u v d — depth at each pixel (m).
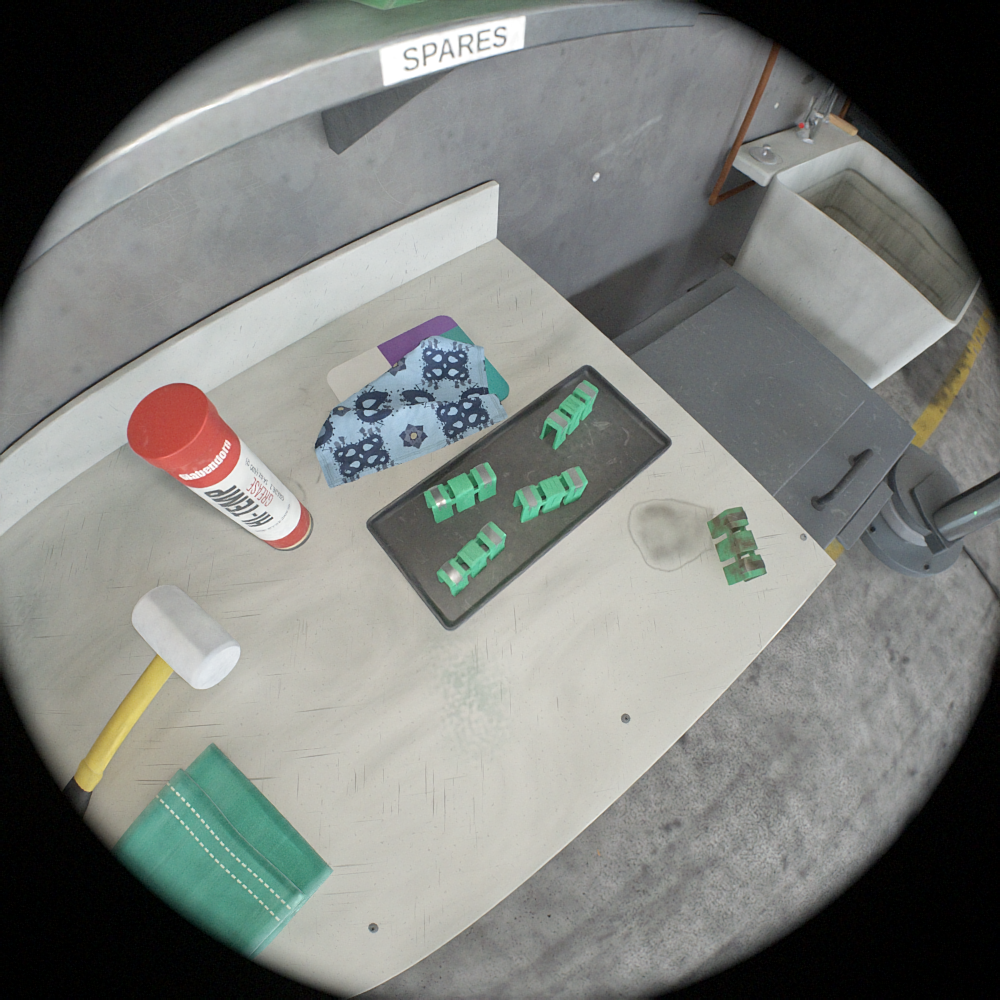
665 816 1.148
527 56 0.482
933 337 0.789
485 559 0.462
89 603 0.449
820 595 1.401
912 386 1.767
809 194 1.067
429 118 0.480
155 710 0.414
